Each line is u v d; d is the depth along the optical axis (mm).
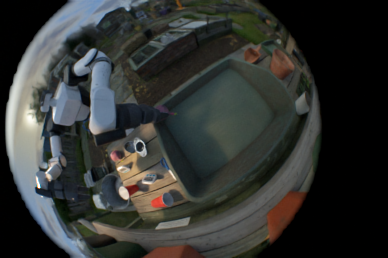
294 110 115
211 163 384
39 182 100
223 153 370
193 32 1119
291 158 52
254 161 200
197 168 406
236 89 383
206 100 445
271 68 259
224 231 72
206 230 86
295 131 170
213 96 433
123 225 1341
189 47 1421
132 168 559
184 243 89
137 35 2014
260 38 752
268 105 288
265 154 177
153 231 128
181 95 464
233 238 56
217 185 250
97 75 222
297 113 155
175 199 416
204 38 1289
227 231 69
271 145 172
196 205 366
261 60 316
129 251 81
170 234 106
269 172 228
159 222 412
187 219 339
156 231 126
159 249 90
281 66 158
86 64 216
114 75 2491
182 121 479
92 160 2211
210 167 382
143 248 111
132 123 285
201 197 240
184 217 369
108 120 205
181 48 1394
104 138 223
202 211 344
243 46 1034
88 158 2341
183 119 479
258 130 309
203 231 87
